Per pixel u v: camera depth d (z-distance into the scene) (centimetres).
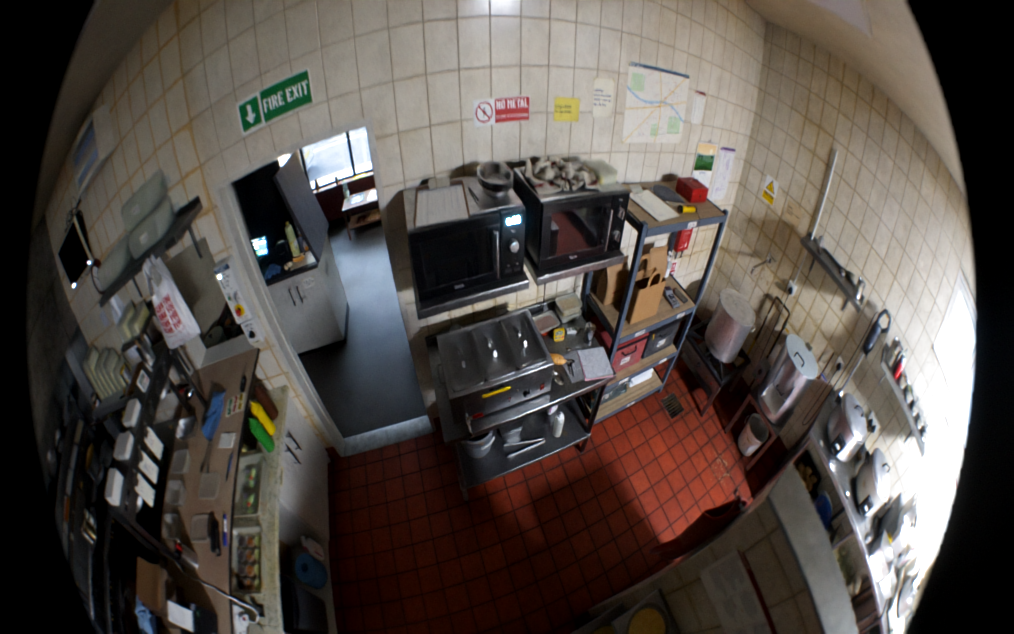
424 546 192.6
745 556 43.7
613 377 180.4
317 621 125.9
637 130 164.0
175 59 52.6
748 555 43.0
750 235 222.5
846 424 100.9
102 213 49.7
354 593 163.9
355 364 298.1
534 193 130.6
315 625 121.6
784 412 169.9
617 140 164.4
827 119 108.6
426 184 144.0
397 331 327.7
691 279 272.8
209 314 179.1
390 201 141.8
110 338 80.1
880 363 80.9
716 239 177.8
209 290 181.9
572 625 155.7
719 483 205.8
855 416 97.1
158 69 47.6
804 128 134.7
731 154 199.9
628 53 134.8
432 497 217.1
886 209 70.4
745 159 207.6
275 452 142.0
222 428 112.9
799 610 24.7
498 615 163.0
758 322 228.1
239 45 71.4
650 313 200.0
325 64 96.0
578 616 159.5
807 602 23.2
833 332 141.0
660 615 71.6
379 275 392.0
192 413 114.4
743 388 254.6
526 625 158.1
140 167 62.8
